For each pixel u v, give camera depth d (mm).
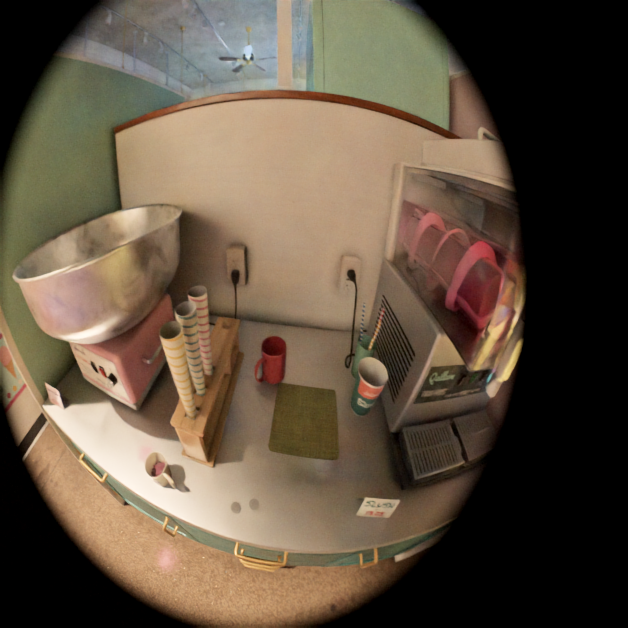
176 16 2318
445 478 287
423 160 360
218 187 735
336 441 456
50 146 413
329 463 414
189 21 2554
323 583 532
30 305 264
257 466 421
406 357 410
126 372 455
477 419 316
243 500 357
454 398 341
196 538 577
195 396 429
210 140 674
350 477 376
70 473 777
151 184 773
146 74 4027
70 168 527
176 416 384
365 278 750
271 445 463
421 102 541
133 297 385
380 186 616
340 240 720
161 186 770
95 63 491
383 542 238
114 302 349
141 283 396
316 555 372
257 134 641
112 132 707
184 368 334
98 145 644
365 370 529
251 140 652
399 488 321
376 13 443
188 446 396
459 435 313
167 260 473
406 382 393
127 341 475
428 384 338
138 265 379
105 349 440
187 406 370
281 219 737
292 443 464
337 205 677
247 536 295
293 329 832
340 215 687
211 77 5414
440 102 507
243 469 415
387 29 460
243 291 876
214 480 389
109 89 616
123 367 445
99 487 797
